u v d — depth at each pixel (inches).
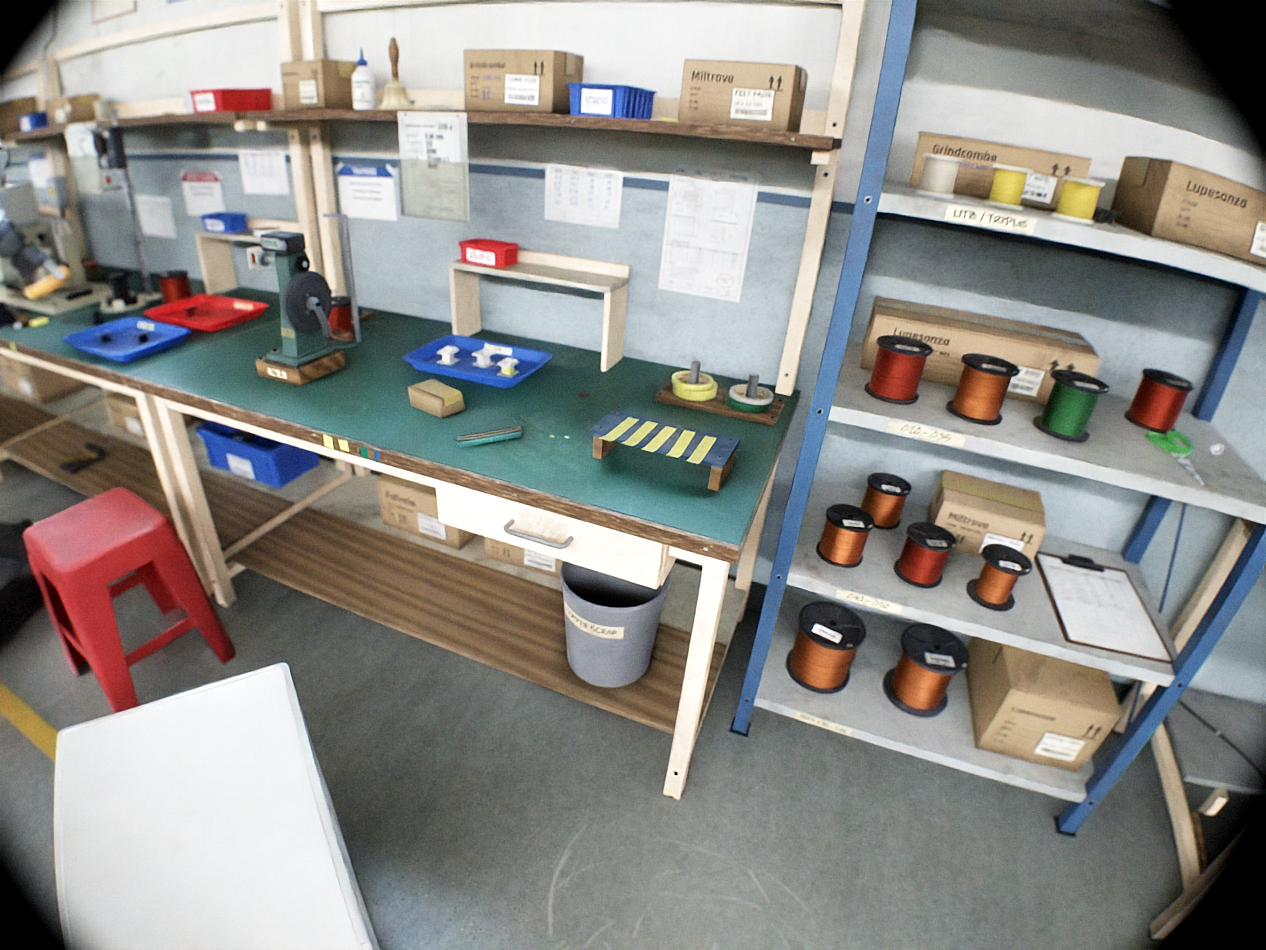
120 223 90.11
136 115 77.51
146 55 74.07
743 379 64.13
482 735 59.42
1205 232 33.07
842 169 52.27
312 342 56.96
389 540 76.97
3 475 91.65
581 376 61.60
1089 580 51.87
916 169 43.15
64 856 29.74
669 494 43.33
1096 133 43.66
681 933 44.79
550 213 63.94
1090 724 48.74
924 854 50.66
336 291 72.66
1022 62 43.59
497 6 56.41
